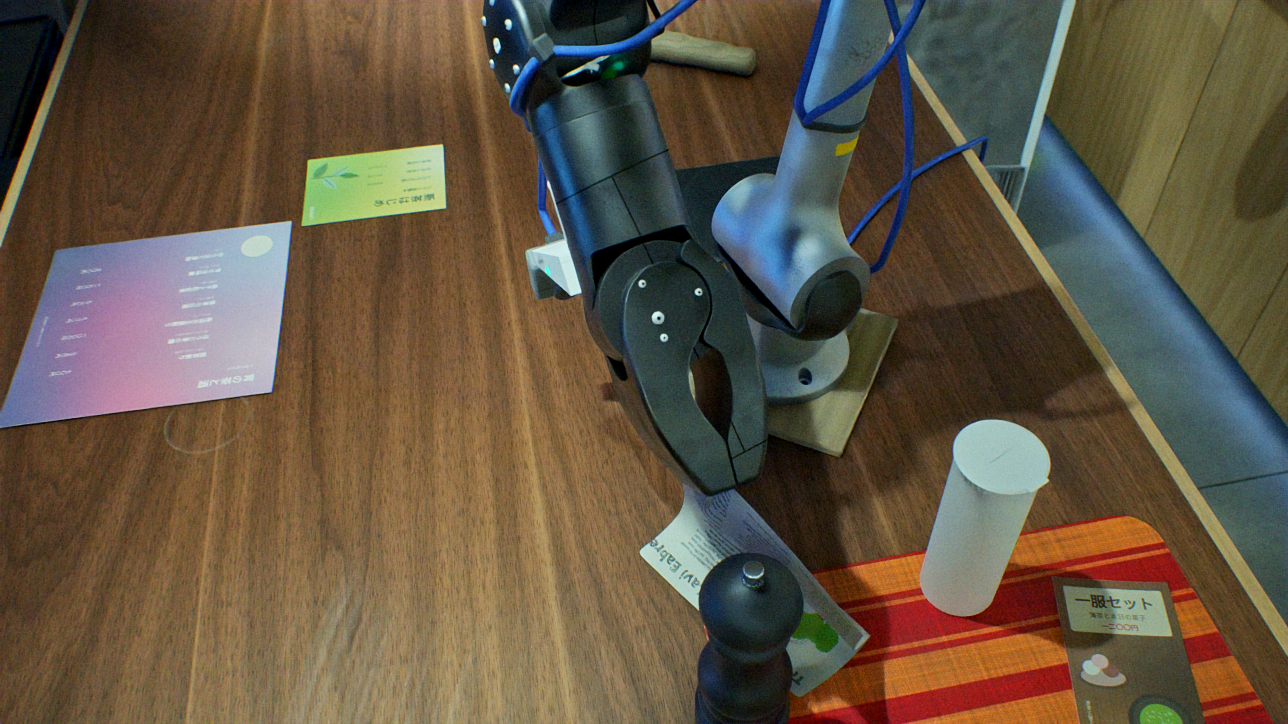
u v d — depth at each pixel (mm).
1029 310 868
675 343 523
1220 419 2003
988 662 657
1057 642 665
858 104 658
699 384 596
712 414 568
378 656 672
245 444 793
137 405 819
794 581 534
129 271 928
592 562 716
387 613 693
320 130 1068
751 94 1091
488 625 686
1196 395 2045
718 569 536
